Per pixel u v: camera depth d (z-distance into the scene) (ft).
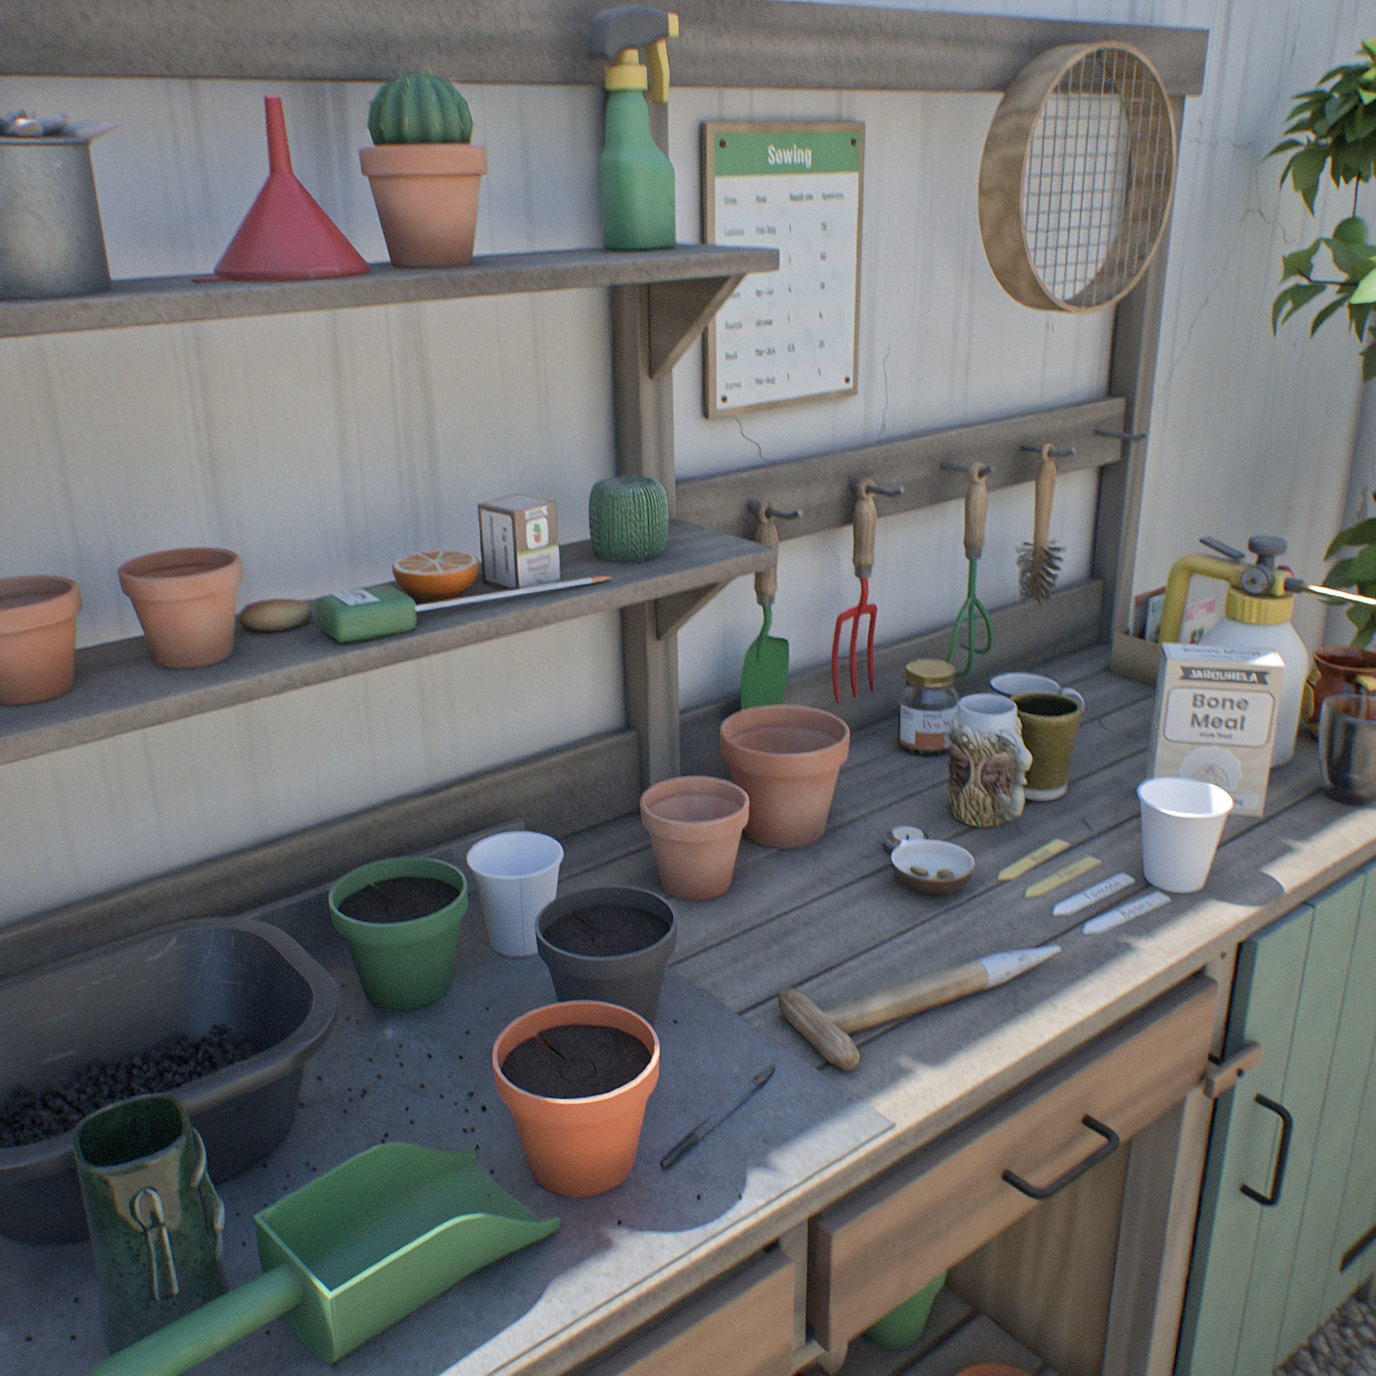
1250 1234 5.048
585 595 3.943
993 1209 3.779
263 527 4.001
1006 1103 3.758
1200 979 4.299
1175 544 7.156
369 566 4.253
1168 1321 4.956
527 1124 3.136
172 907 4.040
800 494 5.164
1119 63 5.290
